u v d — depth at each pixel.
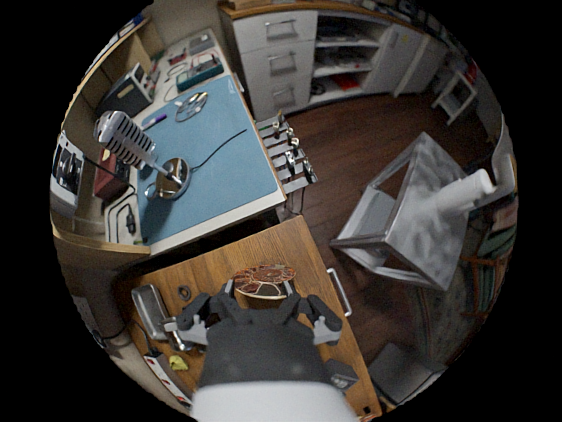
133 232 0.329
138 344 0.236
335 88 1.264
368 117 1.296
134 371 0.127
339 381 0.188
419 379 0.263
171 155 0.386
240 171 0.363
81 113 0.220
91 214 0.302
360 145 1.214
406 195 0.412
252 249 0.318
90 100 0.262
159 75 0.536
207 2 0.485
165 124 0.422
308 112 1.316
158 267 0.579
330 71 0.978
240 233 1.060
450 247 0.359
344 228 0.911
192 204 0.345
